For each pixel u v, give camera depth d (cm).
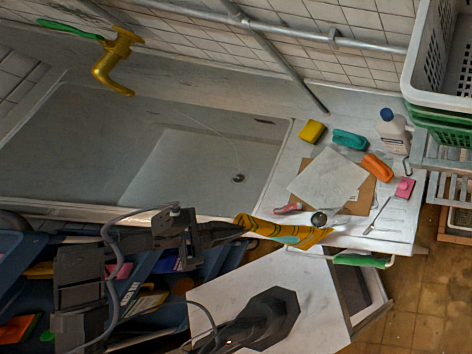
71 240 99.5
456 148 50.1
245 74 95.2
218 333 72.5
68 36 95.7
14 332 111.4
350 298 142.8
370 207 98.2
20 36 100.4
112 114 125.5
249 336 87.9
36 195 111.8
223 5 67.1
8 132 106.6
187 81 107.4
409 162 49.0
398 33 68.3
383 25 66.8
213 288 100.0
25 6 88.8
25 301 116.4
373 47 69.5
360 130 109.9
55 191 115.2
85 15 86.5
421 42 34.5
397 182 102.4
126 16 83.1
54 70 115.1
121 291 113.3
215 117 120.8
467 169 48.6
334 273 104.9
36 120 109.8
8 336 111.2
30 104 110.2
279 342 94.4
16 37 101.5
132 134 131.5
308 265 102.3
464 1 50.9
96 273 51.3
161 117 130.7
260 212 98.2
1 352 111.5
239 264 172.5
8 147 106.0
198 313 97.6
